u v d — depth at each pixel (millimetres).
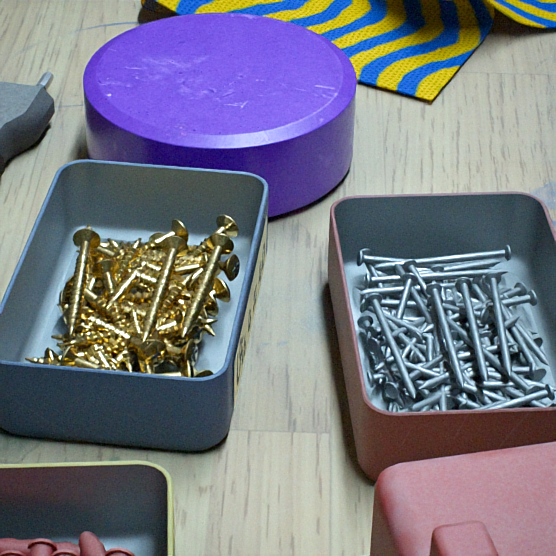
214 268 447
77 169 478
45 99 534
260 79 507
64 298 447
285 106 494
